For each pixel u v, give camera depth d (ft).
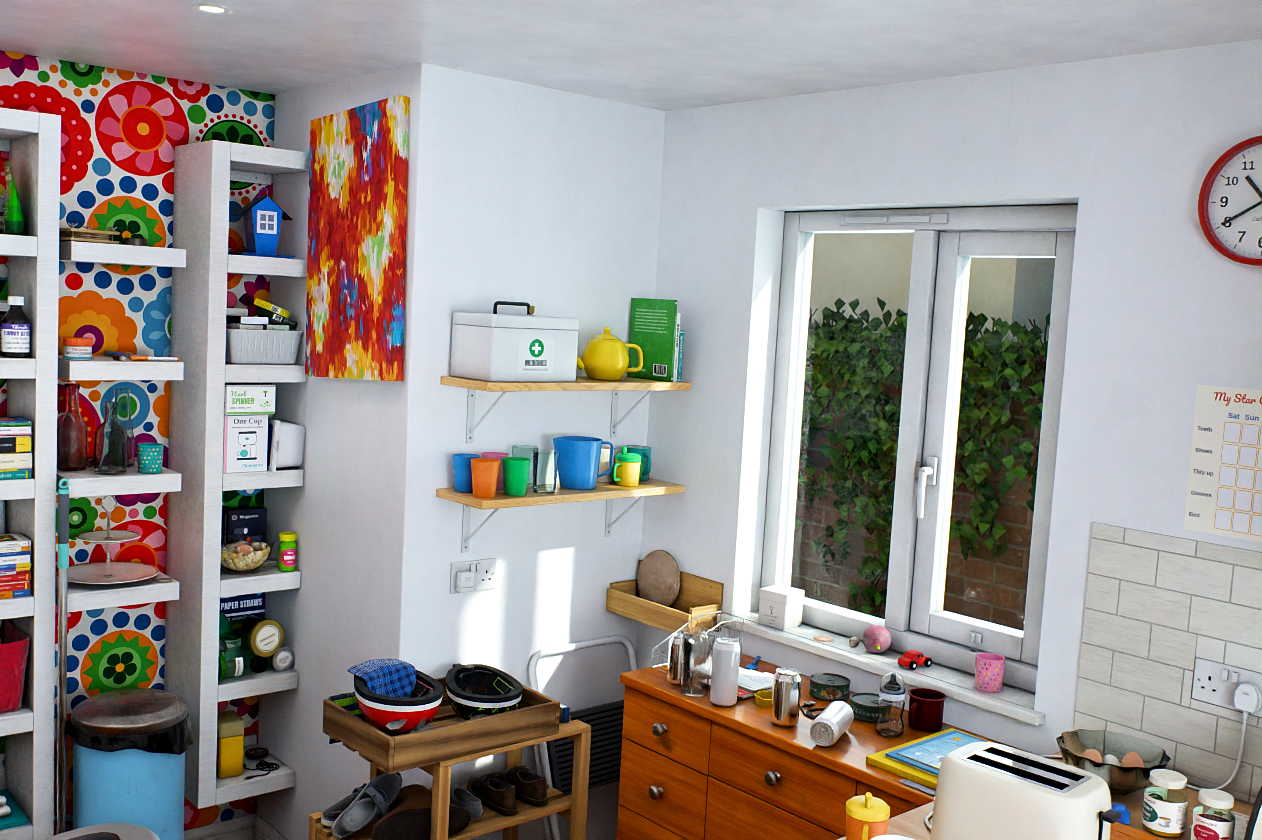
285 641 12.141
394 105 10.133
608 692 12.131
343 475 11.155
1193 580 8.025
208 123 11.667
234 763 11.740
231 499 12.220
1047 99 8.772
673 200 11.762
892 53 8.693
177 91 11.440
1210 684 7.941
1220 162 7.737
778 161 10.735
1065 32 7.784
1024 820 6.217
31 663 10.306
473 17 8.286
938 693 9.384
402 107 10.113
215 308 10.976
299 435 11.646
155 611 11.823
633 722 10.241
